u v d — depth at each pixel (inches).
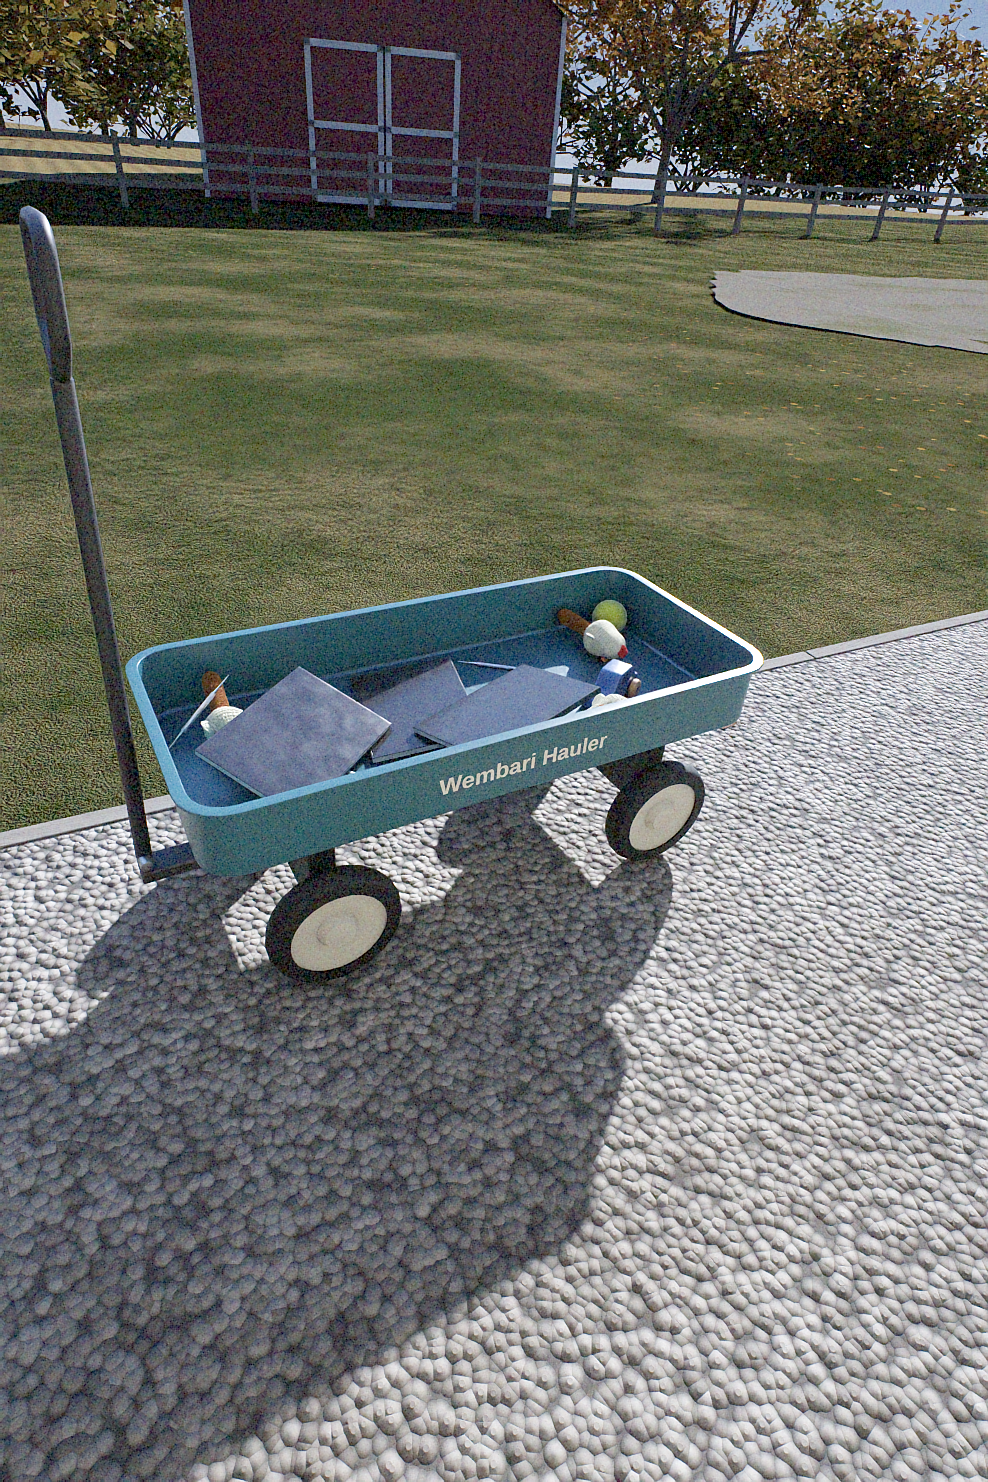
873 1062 43.98
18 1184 36.22
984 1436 30.90
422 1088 41.15
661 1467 29.58
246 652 49.56
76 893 50.40
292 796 36.78
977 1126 41.29
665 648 58.24
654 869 55.29
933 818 61.72
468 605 55.98
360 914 44.57
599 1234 35.98
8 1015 43.14
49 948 46.86
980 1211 37.81
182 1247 34.55
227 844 37.00
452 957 48.09
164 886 51.32
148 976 45.69
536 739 43.35
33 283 30.79
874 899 54.20
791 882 55.06
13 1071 40.57
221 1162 37.54
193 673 48.57
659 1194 37.56
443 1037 43.64
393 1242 35.20
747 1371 32.14
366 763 45.98
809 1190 38.13
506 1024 44.54
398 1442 29.71
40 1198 35.80
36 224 26.64
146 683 46.70
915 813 62.09
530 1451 29.73
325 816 38.86
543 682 48.93
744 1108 41.32
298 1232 35.30
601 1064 42.88
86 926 48.33
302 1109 39.87
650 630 59.24
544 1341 32.56
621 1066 42.86
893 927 52.22
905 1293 34.78
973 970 49.69
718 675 48.25
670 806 53.45
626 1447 29.99
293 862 46.82
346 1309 33.05
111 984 45.11
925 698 76.56
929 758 68.34
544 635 60.04
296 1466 29.00
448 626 56.09
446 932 49.63
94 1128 38.48
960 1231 37.02
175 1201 36.03
